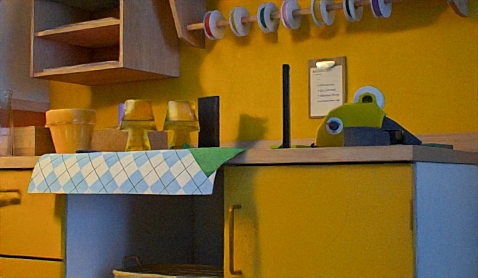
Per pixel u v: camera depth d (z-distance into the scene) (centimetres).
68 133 216.6
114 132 247.3
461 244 177.7
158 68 255.2
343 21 231.4
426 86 216.1
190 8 252.9
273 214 171.6
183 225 252.1
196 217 256.1
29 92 292.0
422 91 216.7
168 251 245.2
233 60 252.9
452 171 174.2
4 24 283.3
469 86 209.4
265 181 173.2
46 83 299.2
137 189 185.0
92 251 217.2
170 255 246.0
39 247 212.4
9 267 218.7
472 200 185.8
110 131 248.4
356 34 228.8
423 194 158.4
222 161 174.5
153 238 239.3
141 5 249.2
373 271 157.8
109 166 193.1
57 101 297.5
